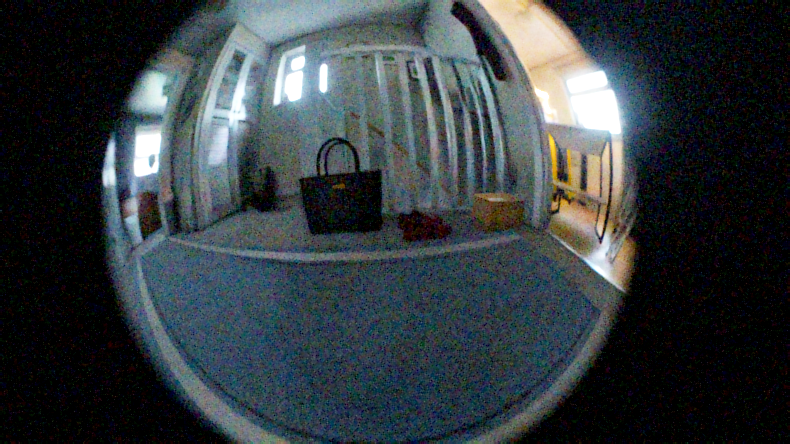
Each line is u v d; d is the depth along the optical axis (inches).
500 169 30.47
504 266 14.15
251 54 34.70
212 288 11.82
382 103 28.28
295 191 71.66
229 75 30.85
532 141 18.02
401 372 6.46
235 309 10.18
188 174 26.98
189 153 25.49
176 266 12.25
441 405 3.12
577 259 7.19
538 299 7.43
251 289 13.59
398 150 66.90
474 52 20.99
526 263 12.95
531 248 15.14
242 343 6.78
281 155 68.09
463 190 70.07
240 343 6.67
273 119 63.39
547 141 14.55
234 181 52.65
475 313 9.74
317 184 25.82
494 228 22.98
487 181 31.32
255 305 11.57
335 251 21.88
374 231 28.30
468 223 27.81
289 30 36.54
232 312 9.67
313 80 26.07
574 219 17.45
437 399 3.71
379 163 68.51
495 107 25.65
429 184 69.81
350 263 18.89
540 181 18.23
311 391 4.72
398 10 30.57
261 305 11.71
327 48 57.14
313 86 26.49
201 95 20.49
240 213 49.38
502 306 9.21
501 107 24.75
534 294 8.33
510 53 10.15
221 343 5.53
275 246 23.61
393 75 57.59
